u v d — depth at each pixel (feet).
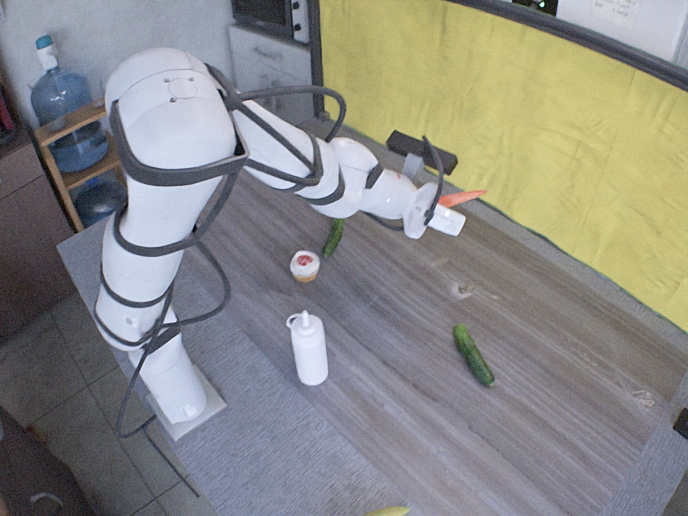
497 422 2.831
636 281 3.382
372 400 2.989
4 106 4.943
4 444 3.273
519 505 2.445
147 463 5.234
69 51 5.993
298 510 2.509
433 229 4.085
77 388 5.952
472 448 2.722
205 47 7.559
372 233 4.074
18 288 5.974
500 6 3.024
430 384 3.051
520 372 3.072
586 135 3.175
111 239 1.502
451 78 3.871
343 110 1.666
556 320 3.355
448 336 3.310
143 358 2.292
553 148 3.461
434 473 2.628
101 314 2.067
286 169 1.628
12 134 5.168
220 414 2.949
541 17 2.836
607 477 2.494
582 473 2.535
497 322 3.373
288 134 1.591
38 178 5.460
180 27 7.038
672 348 3.094
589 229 3.541
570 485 2.492
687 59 3.051
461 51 3.639
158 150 1.050
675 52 2.614
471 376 3.076
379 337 3.330
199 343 3.343
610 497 2.402
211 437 2.836
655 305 3.323
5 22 5.086
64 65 6.055
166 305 2.113
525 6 3.259
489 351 3.204
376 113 4.846
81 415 5.663
